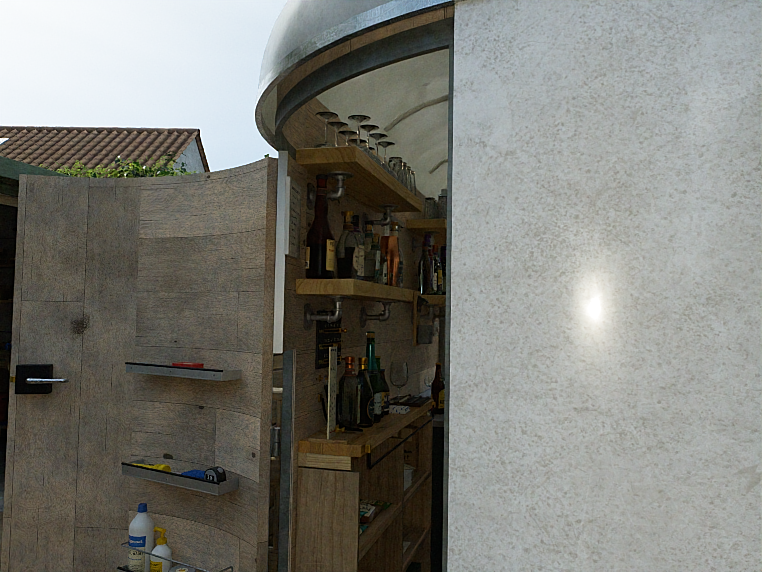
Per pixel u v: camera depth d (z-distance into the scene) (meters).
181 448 2.159
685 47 0.860
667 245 0.851
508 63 0.934
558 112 0.901
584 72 0.892
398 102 2.545
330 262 1.826
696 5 0.860
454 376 0.947
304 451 1.919
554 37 0.909
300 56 1.207
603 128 0.880
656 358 0.846
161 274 2.231
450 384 0.950
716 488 0.825
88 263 2.275
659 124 0.861
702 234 0.844
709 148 0.848
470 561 0.920
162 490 2.181
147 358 2.229
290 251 1.718
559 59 0.904
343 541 1.871
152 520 2.146
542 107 0.910
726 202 0.841
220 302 2.099
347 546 1.867
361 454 1.878
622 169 0.870
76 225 2.280
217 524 2.050
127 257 2.266
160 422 2.199
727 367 0.830
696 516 0.827
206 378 1.954
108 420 2.243
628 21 0.878
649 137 0.863
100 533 2.225
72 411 2.247
